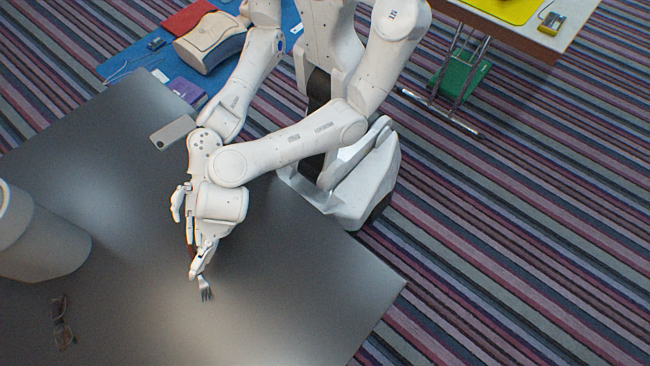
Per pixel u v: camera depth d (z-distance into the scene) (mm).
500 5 1519
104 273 931
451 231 1804
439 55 2420
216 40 2249
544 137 2084
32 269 846
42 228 796
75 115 1188
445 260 1731
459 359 1522
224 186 673
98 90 2281
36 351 842
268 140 731
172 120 1176
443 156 2024
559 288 1664
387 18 658
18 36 2535
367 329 862
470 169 1981
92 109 1201
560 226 1814
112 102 1215
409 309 1622
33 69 2375
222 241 972
